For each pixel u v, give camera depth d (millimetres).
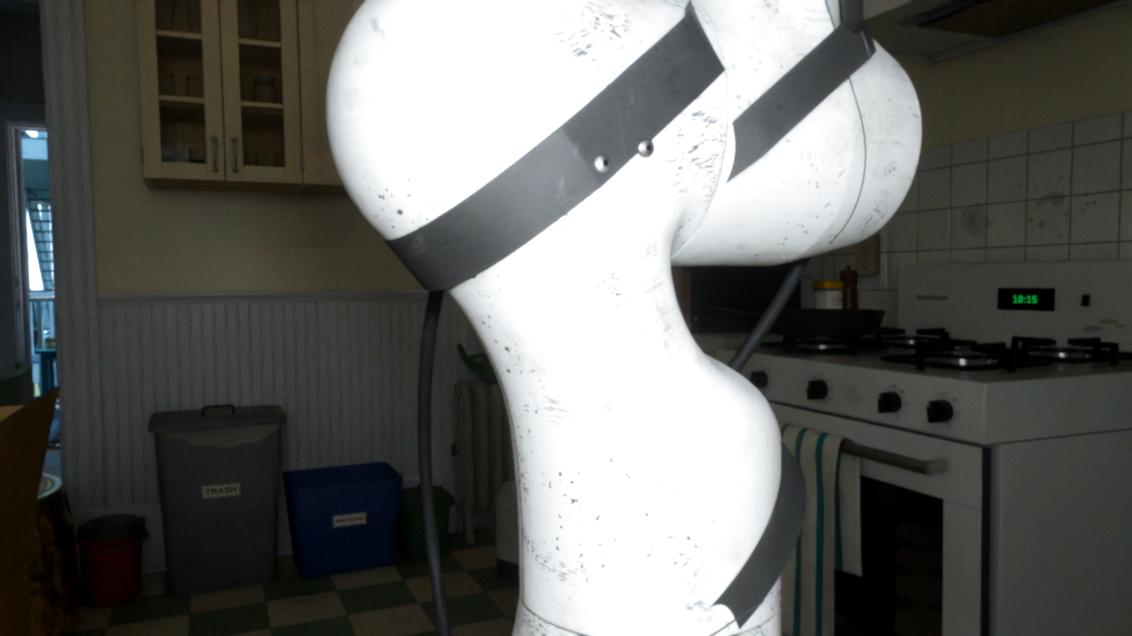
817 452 1574
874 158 335
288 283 3225
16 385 1406
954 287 2058
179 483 2796
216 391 3138
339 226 3290
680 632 302
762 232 331
